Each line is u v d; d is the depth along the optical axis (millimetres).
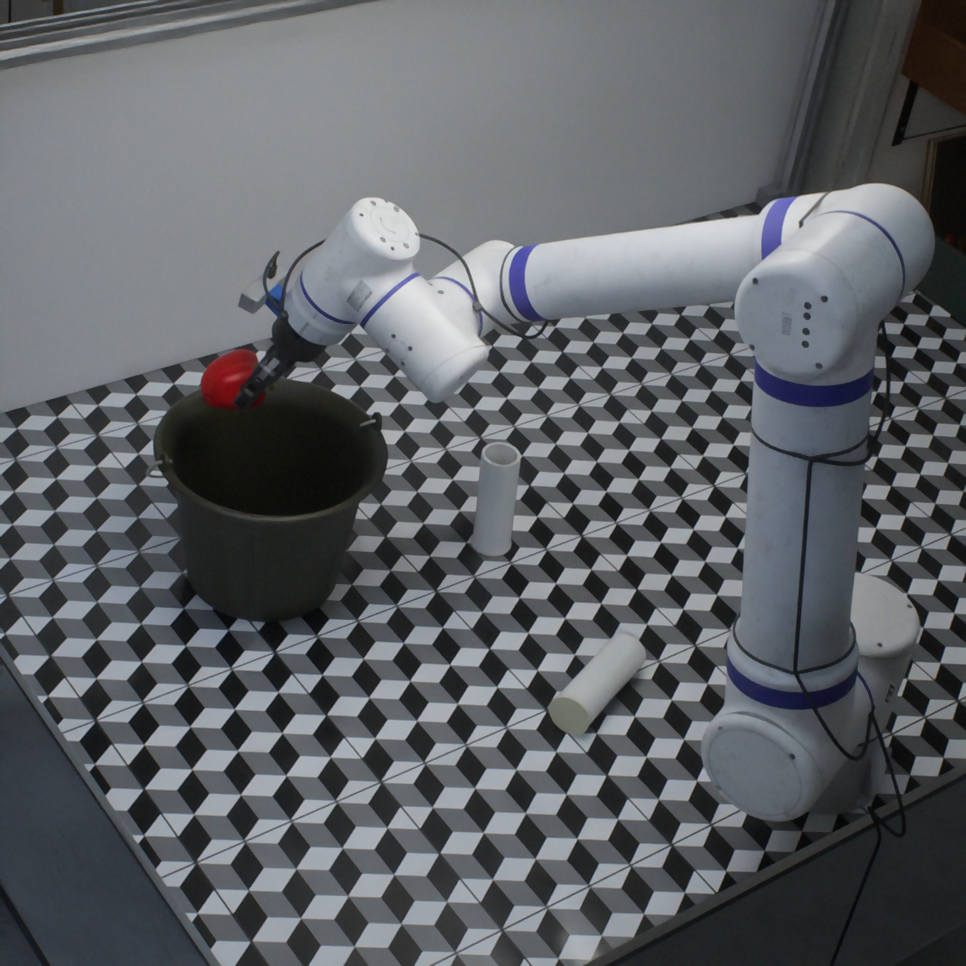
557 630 2757
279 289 2491
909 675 2777
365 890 2345
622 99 3410
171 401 3063
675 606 2830
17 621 2632
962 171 4206
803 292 1961
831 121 3963
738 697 2297
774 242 2153
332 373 3179
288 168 3041
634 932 2347
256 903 2309
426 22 3034
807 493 2090
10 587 2682
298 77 2946
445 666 2669
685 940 3077
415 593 2780
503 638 2729
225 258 3073
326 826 2416
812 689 2240
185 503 2591
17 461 2898
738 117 3631
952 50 3798
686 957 3051
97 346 3021
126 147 2831
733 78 3556
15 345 2923
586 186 3489
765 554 2176
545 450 3088
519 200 3404
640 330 3399
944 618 2887
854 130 3935
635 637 2766
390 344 2376
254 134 2960
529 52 3206
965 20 3928
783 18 3541
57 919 2954
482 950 2297
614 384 3258
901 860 3271
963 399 3358
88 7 3741
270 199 3056
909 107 4009
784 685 2239
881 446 3215
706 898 2404
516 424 3133
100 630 2638
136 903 2997
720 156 3668
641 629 2781
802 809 2300
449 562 2843
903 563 2978
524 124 3299
